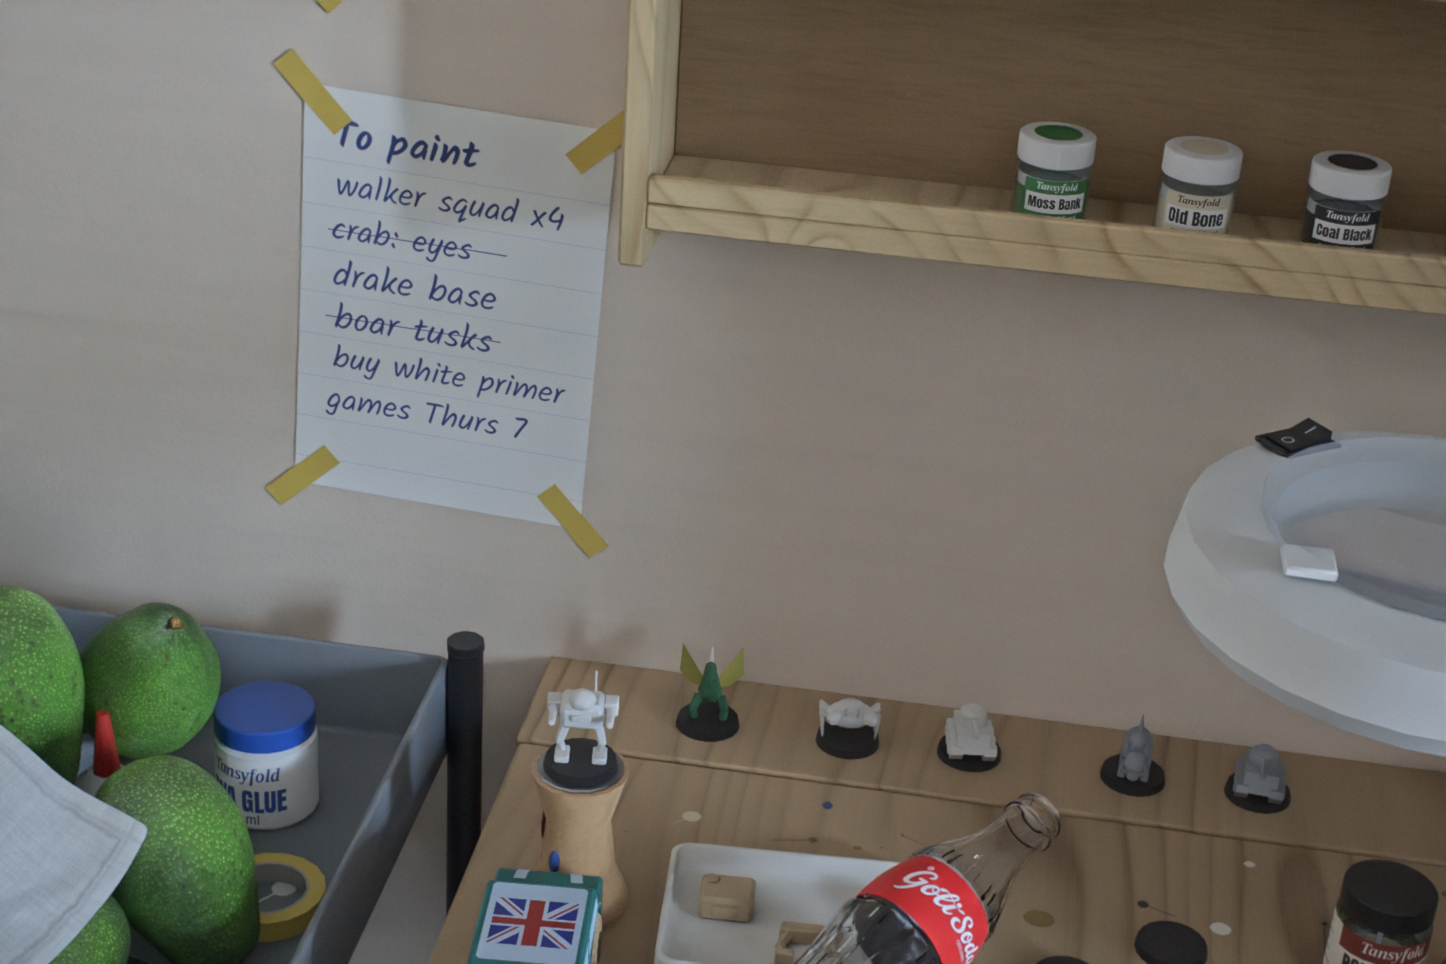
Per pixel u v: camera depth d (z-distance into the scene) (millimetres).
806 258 1068
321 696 1150
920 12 1003
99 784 1027
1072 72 1005
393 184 1082
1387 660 665
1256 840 1080
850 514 1125
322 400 1139
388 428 1140
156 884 940
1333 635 674
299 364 1132
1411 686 663
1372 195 961
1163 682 1141
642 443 1124
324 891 1024
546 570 1165
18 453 1179
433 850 1254
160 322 1133
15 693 986
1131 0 988
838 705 1120
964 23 1002
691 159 1043
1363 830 1089
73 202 1111
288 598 1195
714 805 1075
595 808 962
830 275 1070
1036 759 1126
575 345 1105
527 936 901
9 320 1145
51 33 1074
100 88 1083
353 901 995
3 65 1085
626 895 999
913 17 1005
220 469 1166
